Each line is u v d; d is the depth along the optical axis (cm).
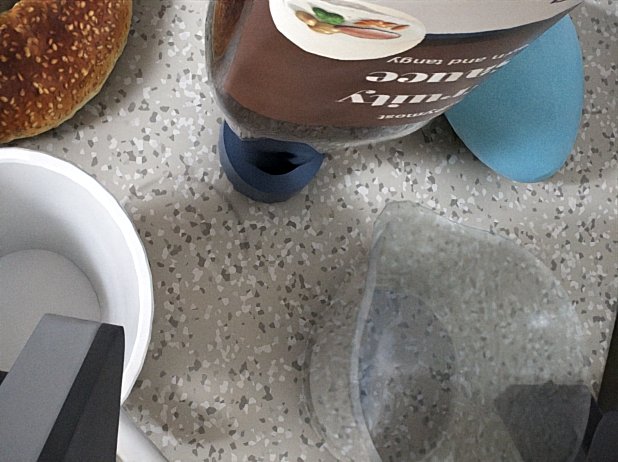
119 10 30.9
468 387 33.9
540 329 35.0
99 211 24.4
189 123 32.8
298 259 33.0
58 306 29.9
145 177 32.1
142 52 32.8
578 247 36.0
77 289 30.2
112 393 7.2
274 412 31.9
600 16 38.1
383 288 33.6
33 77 29.1
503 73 30.3
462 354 34.0
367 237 33.8
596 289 35.9
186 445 30.9
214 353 31.7
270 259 32.7
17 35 29.1
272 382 32.0
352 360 32.9
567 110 31.1
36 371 6.3
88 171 31.6
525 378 34.5
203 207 32.4
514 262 35.2
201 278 32.0
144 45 32.8
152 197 32.0
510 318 34.8
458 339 34.1
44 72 29.2
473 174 35.4
